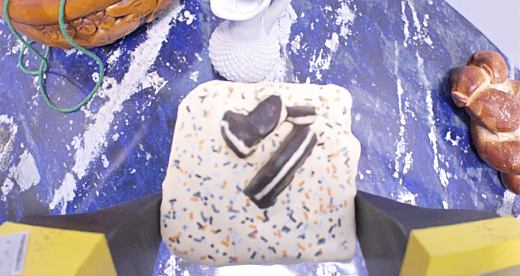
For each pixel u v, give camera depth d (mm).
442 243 63
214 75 337
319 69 353
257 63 299
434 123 353
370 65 362
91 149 304
